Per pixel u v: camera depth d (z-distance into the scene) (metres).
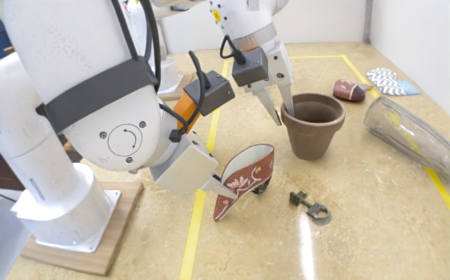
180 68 0.951
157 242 0.372
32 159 0.289
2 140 0.259
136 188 0.455
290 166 0.463
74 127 0.156
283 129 0.557
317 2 0.914
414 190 0.367
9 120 0.252
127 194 0.445
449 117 0.501
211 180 0.298
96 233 0.374
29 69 0.134
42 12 0.118
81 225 0.349
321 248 0.325
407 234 0.310
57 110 0.143
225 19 0.338
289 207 0.391
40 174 0.302
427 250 0.283
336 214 0.365
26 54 0.128
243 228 0.373
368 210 0.358
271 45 0.368
